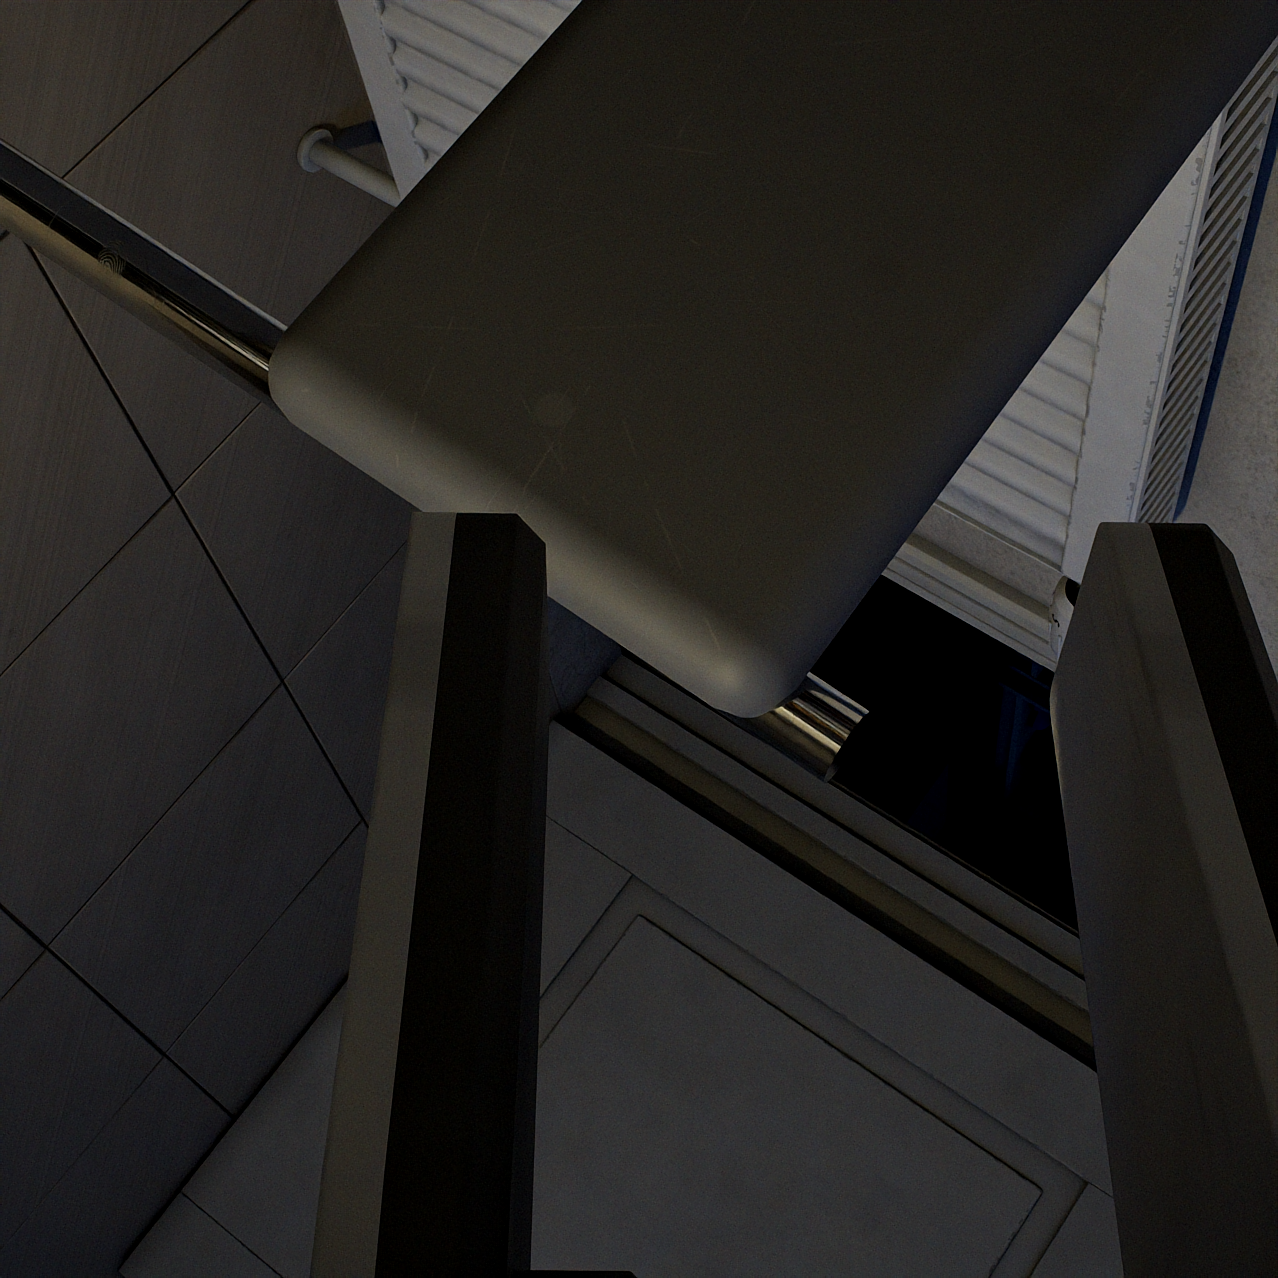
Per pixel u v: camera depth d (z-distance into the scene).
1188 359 1.022
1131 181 0.511
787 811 2.389
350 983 0.099
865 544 0.474
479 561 0.123
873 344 0.491
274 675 1.854
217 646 1.748
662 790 2.382
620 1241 2.140
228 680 1.791
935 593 1.526
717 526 0.473
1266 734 0.113
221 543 1.673
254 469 1.659
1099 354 1.009
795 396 0.486
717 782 2.432
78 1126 1.975
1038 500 1.159
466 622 0.119
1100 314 0.993
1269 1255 0.094
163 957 1.947
